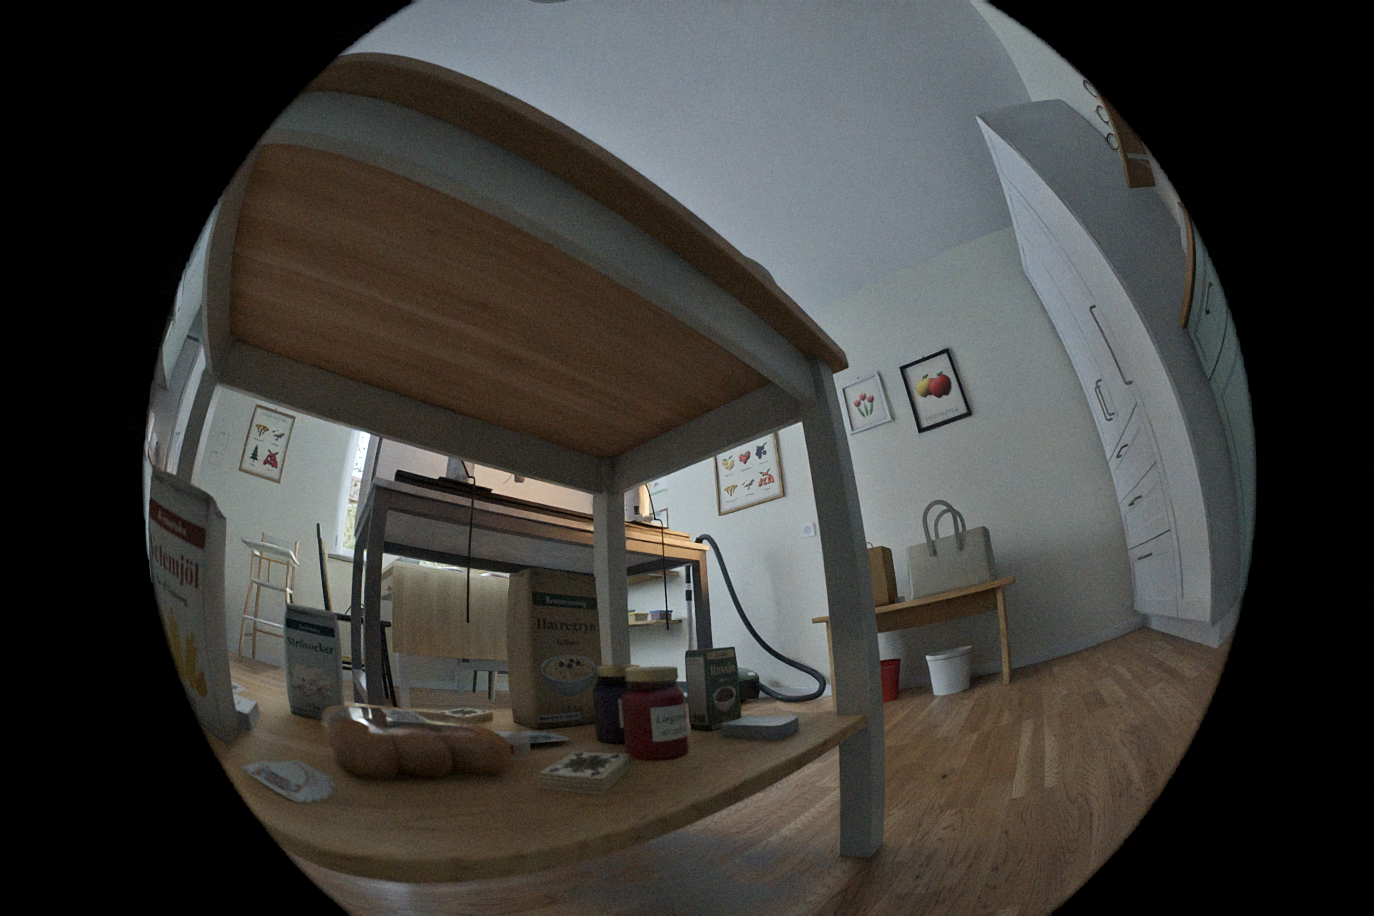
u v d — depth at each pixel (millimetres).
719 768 383
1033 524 1781
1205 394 477
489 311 572
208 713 87
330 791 162
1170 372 592
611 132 1606
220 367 373
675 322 650
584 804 278
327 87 125
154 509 86
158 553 83
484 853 163
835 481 675
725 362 758
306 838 75
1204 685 234
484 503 1238
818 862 480
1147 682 577
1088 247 835
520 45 1010
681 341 695
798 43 1136
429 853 140
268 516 1981
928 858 393
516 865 169
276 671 1519
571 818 245
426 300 520
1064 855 201
